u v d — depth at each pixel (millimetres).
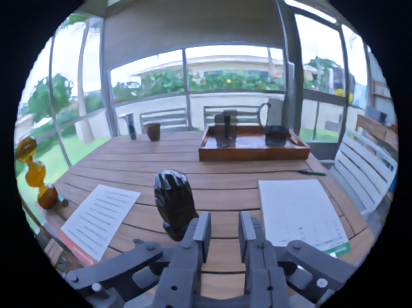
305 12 627
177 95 1254
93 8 492
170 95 1259
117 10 717
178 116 1190
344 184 497
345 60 763
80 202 313
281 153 479
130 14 782
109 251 191
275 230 235
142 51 1006
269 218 268
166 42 965
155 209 324
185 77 1170
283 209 282
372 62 489
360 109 967
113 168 520
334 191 288
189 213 220
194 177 445
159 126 748
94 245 191
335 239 157
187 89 1221
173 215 201
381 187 205
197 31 905
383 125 492
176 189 189
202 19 840
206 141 674
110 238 223
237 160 517
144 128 724
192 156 577
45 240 309
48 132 557
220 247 224
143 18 825
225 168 481
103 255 176
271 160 506
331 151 1333
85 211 282
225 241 236
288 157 481
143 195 372
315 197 289
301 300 292
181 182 196
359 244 105
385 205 451
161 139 795
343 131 1167
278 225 245
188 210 216
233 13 782
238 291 134
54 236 433
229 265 186
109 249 195
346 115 1069
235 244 227
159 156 597
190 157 571
